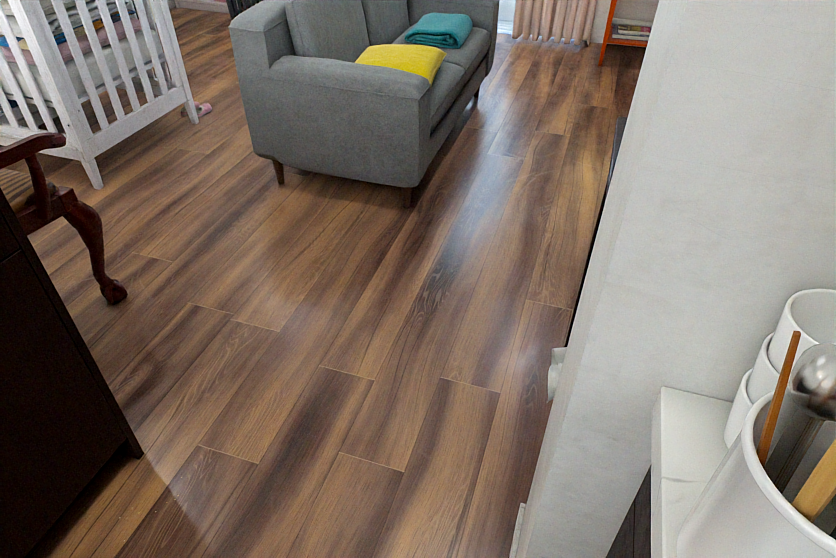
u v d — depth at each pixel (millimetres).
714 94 394
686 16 371
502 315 1974
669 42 418
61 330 1198
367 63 2338
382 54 2404
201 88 3496
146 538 1371
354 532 1384
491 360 1814
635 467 665
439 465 1525
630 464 664
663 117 413
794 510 310
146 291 2054
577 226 2396
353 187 2623
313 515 1416
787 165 408
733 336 511
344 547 1356
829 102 376
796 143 397
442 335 1897
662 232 469
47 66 2228
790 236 439
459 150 2912
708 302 497
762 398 368
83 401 1298
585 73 3753
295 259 2205
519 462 1534
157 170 2722
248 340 1871
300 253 2235
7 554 1193
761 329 498
